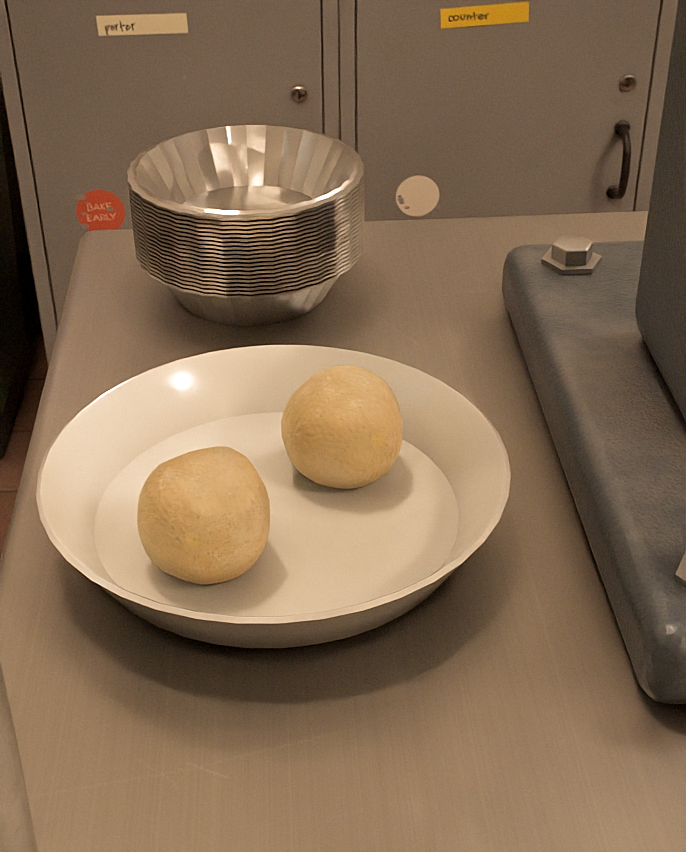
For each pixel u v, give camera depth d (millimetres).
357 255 487
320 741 317
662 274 385
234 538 343
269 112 1679
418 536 376
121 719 323
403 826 295
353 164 486
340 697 329
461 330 484
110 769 310
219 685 333
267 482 399
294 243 457
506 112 1698
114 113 1669
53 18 1599
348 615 324
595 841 292
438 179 1744
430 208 1766
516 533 383
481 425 392
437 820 297
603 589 362
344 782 306
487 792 303
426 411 412
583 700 327
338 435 376
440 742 316
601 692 329
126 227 1757
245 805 301
